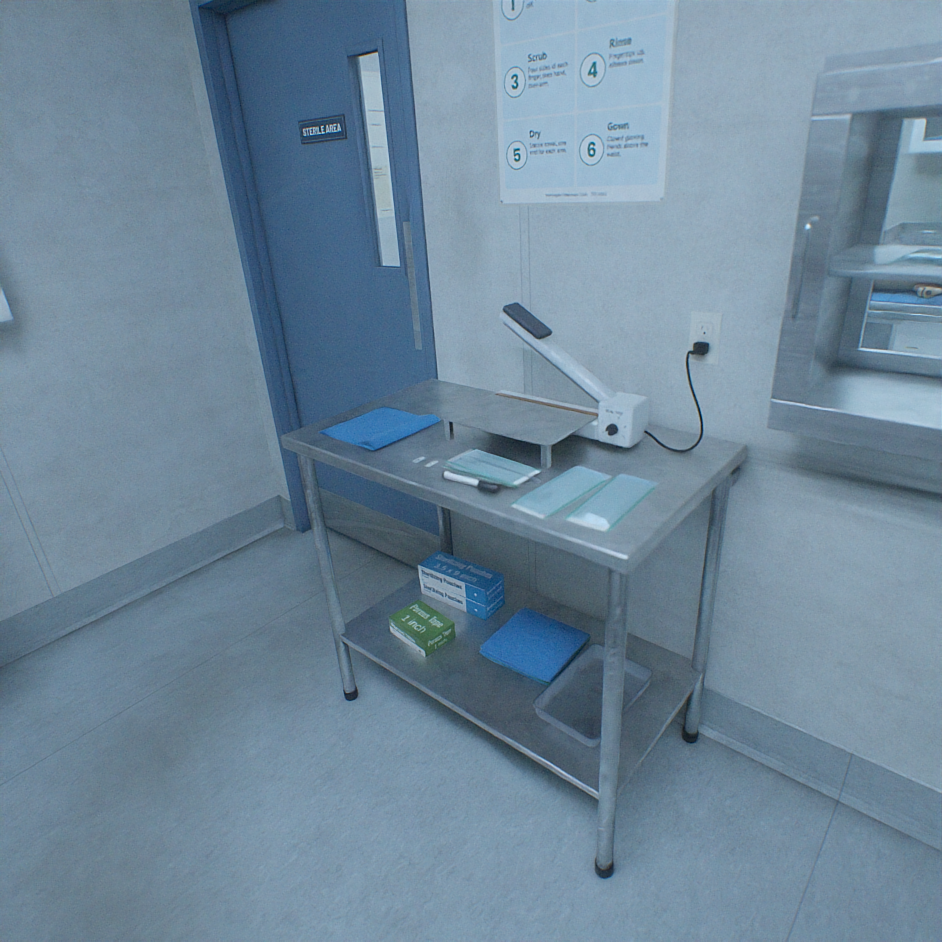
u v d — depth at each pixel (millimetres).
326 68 1928
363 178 2005
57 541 2289
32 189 1982
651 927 1350
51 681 2137
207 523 2738
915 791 1471
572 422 1434
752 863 1460
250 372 2723
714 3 1161
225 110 2225
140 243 2264
